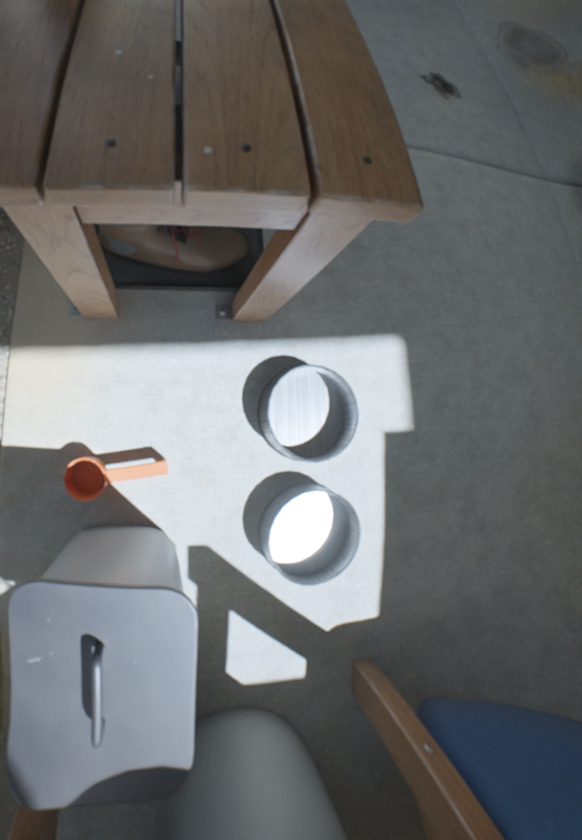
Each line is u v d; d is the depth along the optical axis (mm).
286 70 291
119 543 492
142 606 334
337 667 515
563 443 632
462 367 679
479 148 855
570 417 649
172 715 296
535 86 971
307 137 273
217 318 691
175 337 682
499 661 515
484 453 629
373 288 720
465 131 869
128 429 635
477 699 500
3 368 672
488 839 322
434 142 845
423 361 681
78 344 674
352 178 259
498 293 729
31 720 290
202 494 608
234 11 313
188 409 648
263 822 343
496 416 650
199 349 677
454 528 587
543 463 620
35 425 632
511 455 626
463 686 504
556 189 838
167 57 289
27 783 275
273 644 532
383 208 262
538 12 1103
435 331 699
